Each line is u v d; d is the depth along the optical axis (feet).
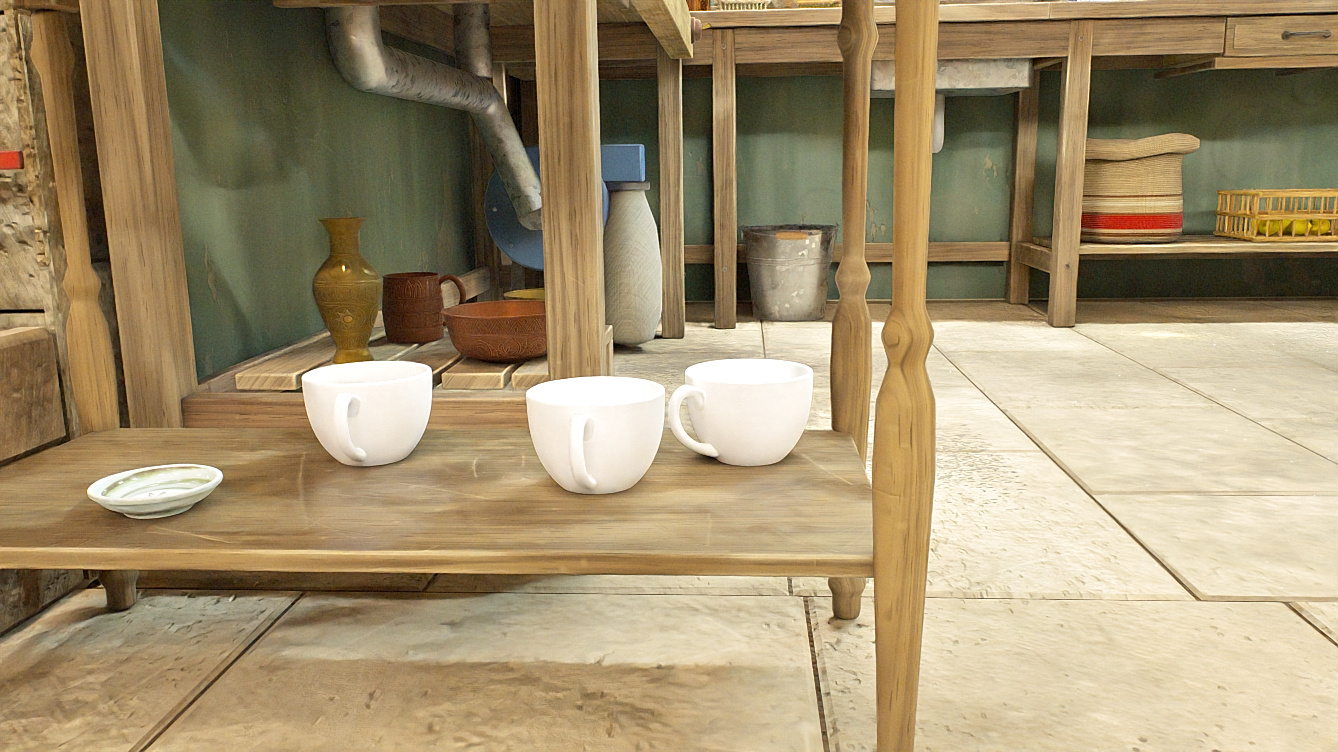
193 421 4.176
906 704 2.405
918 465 2.272
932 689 3.149
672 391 7.334
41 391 3.753
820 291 10.513
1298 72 10.384
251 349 5.351
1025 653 3.369
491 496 2.863
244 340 5.276
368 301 4.424
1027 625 3.571
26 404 3.675
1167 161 9.868
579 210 3.870
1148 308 10.987
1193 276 11.505
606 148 8.540
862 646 3.436
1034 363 8.132
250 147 5.343
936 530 4.500
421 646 3.485
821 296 10.551
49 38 3.400
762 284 10.493
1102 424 6.243
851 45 3.237
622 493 2.871
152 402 4.129
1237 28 9.207
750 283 10.703
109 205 3.983
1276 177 11.244
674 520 2.647
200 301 4.850
